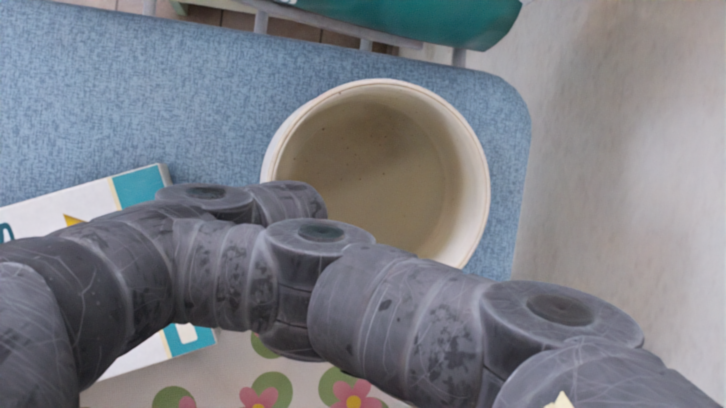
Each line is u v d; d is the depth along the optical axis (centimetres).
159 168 22.2
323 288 6.8
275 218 9.6
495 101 26.2
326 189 24.5
